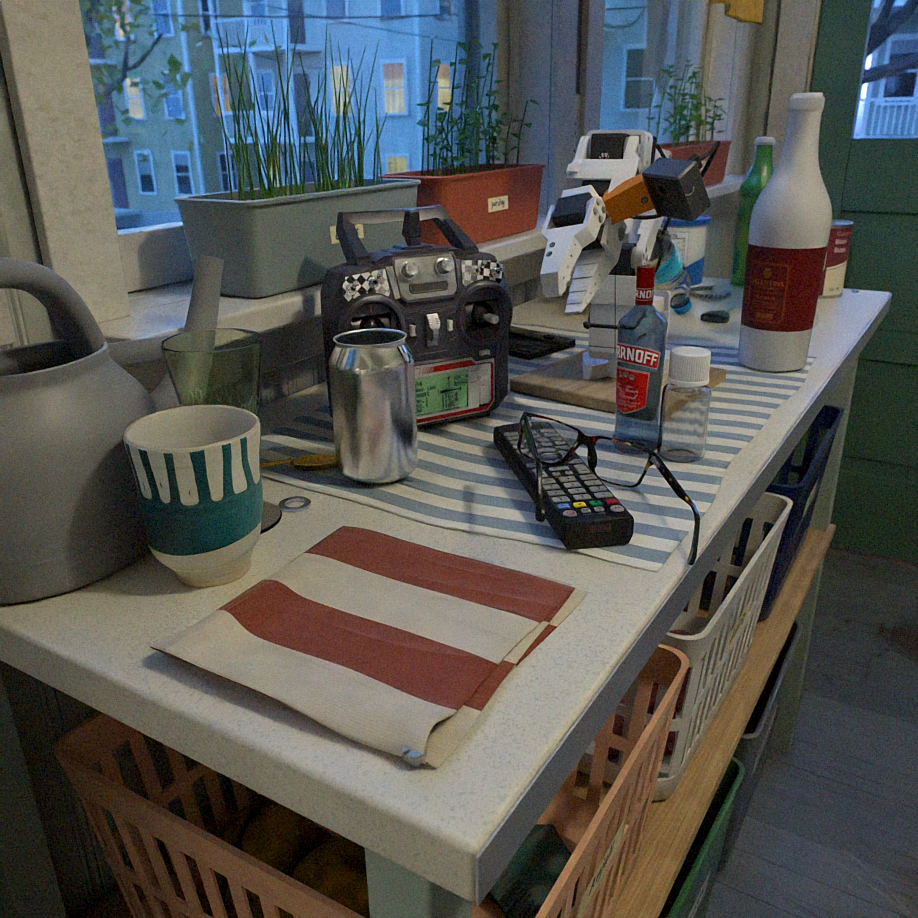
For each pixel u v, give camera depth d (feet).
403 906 1.303
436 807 1.188
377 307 2.378
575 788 3.054
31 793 2.219
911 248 6.873
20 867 2.234
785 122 6.963
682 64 6.306
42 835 2.275
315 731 1.339
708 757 3.189
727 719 3.385
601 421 2.643
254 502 1.725
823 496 4.807
